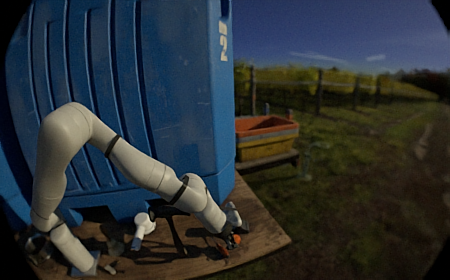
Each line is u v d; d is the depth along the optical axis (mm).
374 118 4859
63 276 298
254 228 664
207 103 610
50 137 172
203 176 706
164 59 507
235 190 945
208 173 706
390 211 1120
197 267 483
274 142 1308
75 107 224
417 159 1870
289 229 1220
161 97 545
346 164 2106
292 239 1117
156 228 657
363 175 1789
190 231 654
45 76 348
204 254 541
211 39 543
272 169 2211
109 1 364
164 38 482
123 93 491
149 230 609
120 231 608
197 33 514
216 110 644
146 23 442
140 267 453
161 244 573
